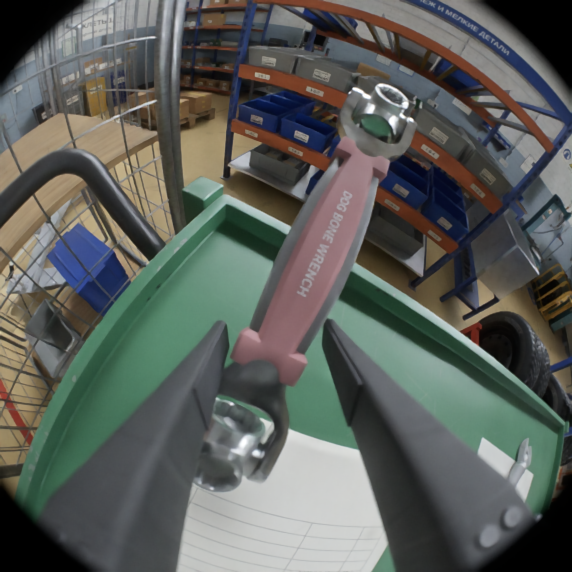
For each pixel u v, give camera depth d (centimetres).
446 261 120.1
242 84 299.5
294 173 142.6
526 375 53.7
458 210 109.3
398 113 9.5
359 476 12.4
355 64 206.1
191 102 181.7
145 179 145.6
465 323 150.1
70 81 64.6
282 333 8.3
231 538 8.3
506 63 77.7
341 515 10.4
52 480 5.7
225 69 233.7
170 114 25.3
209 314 16.4
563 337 228.0
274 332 8.3
